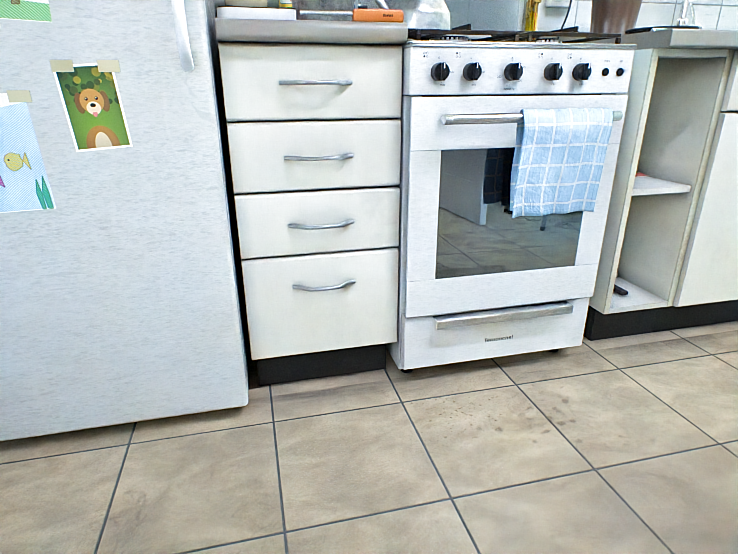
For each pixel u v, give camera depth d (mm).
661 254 1554
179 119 945
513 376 1400
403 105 1119
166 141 953
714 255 1496
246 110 1039
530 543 889
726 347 1549
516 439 1151
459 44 1058
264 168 1090
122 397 1119
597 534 907
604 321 1577
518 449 1119
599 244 1327
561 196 1155
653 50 1232
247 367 1363
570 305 1351
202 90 936
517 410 1254
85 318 1036
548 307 1339
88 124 911
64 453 1116
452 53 1062
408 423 1208
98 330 1052
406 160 1162
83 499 990
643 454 1102
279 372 1361
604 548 879
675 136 1463
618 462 1079
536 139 1092
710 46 1213
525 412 1246
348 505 972
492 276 1282
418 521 936
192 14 889
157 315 1071
